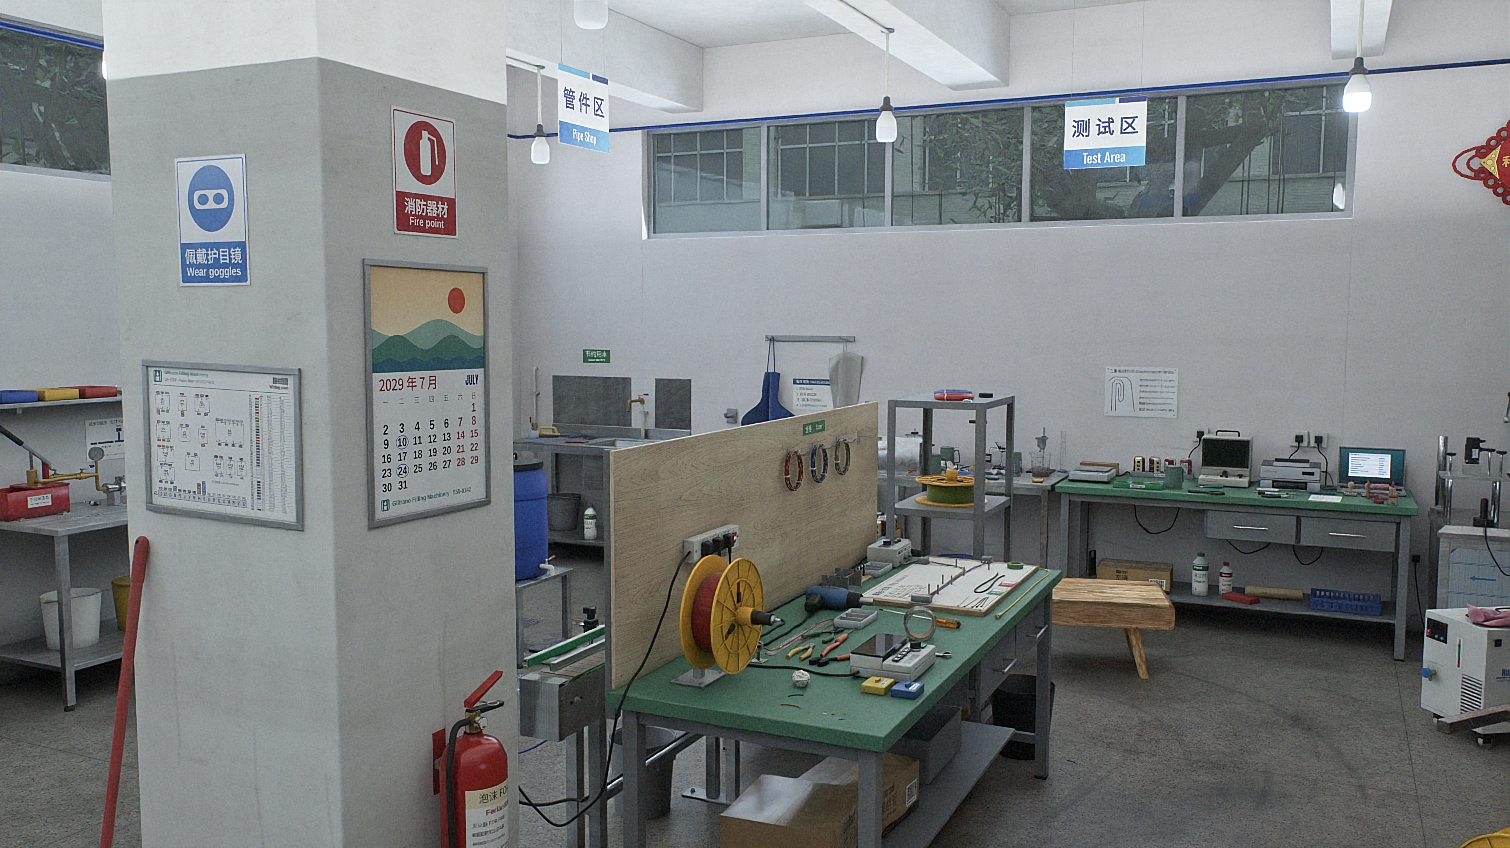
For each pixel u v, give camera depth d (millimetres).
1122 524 7378
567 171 8902
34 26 5818
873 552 4609
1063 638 6571
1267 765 4736
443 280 2624
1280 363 6921
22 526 5363
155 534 2592
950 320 7739
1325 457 6825
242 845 2555
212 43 2400
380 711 2509
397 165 2484
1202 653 6291
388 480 2497
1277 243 6876
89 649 5620
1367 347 6724
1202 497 6480
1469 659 4942
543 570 6185
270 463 2424
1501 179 6346
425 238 2572
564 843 4021
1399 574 6129
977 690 3704
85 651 5588
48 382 5865
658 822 4187
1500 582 5921
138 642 2645
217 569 2519
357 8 2370
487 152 2746
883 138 5967
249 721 2515
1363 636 6638
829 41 7937
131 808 4311
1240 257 6966
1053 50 7323
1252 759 4798
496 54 2761
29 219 5749
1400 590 6134
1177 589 6961
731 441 3628
